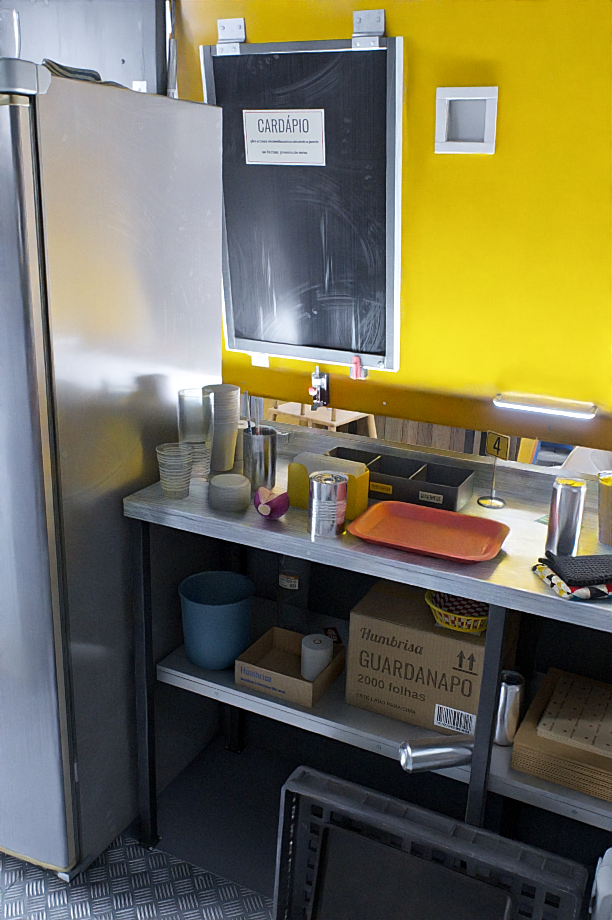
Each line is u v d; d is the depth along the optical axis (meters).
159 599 1.991
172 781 2.248
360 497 1.674
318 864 1.708
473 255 1.891
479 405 2.040
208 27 1.943
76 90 1.474
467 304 1.946
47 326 1.512
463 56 1.726
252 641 2.024
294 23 1.851
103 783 1.908
